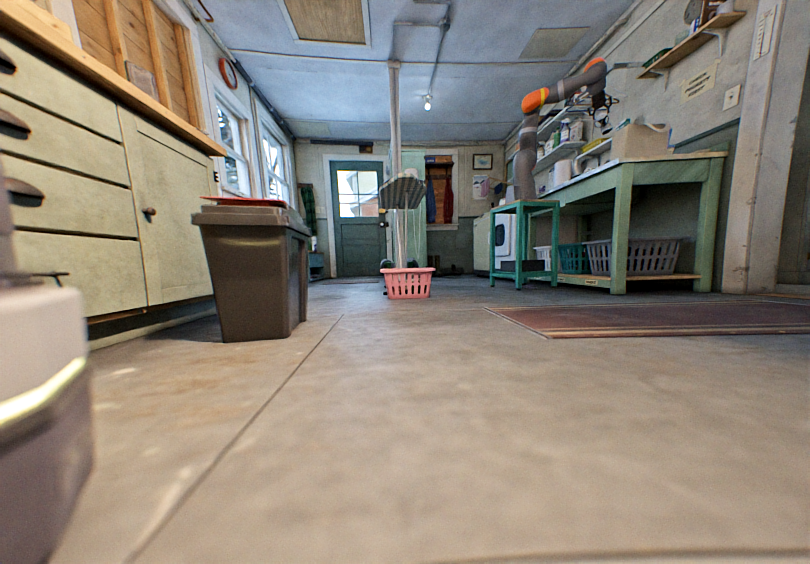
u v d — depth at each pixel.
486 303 1.686
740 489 0.358
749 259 1.839
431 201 4.944
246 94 3.316
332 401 0.551
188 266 1.313
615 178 1.944
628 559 0.276
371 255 5.026
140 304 1.073
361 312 1.491
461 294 2.151
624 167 1.892
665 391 0.585
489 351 0.813
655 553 0.284
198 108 2.483
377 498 0.333
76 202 0.897
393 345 0.889
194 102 2.461
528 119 2.373
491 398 0.546
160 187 1.196
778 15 1.739
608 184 1.999
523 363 0.721
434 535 0.292
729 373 0.676
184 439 0.467
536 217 3.000
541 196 2.722
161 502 0.353
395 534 0.294
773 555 0.290
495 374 0.654
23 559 0.246
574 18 2.691
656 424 0.475
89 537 0.320
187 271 1.306
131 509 0.348
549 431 0.448
